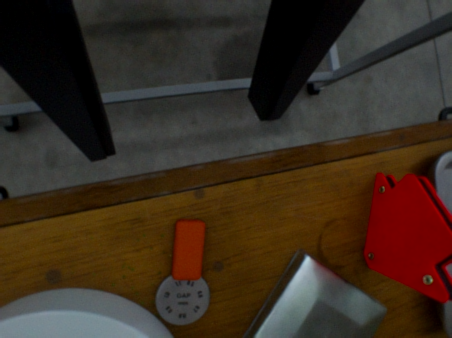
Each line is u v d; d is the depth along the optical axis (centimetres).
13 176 98.8
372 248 26.2
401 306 28.3
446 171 29.0
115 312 19.6
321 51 5.6
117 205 22.1
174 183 23.0
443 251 19.7
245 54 118.2
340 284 24.8
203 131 114.4
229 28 116.6
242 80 96.6
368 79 132.0
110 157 106.4
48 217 21.2
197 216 23.5
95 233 21.7
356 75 130.5
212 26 115.0
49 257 20.9
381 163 27.6
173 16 111.4
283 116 122.1
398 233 23.7
